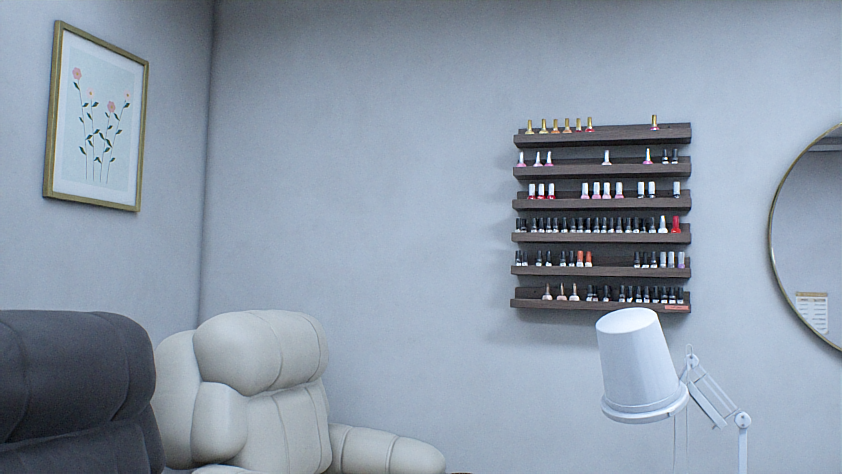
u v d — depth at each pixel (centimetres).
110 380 147.4
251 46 301.0
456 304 267.5
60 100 226.7
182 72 287.2
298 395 231.1
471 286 266.4
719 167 244.9
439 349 268.1
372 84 284.0
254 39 300.9
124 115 254.2
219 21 306.5
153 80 270.6
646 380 195.8
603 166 246.2
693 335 243.3
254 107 298.4
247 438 204.4
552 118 262.6
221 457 197.1
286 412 220.6
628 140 246.3
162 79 275.6
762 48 243.9
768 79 242.6
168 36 278.7
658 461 243.4
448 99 274.5
